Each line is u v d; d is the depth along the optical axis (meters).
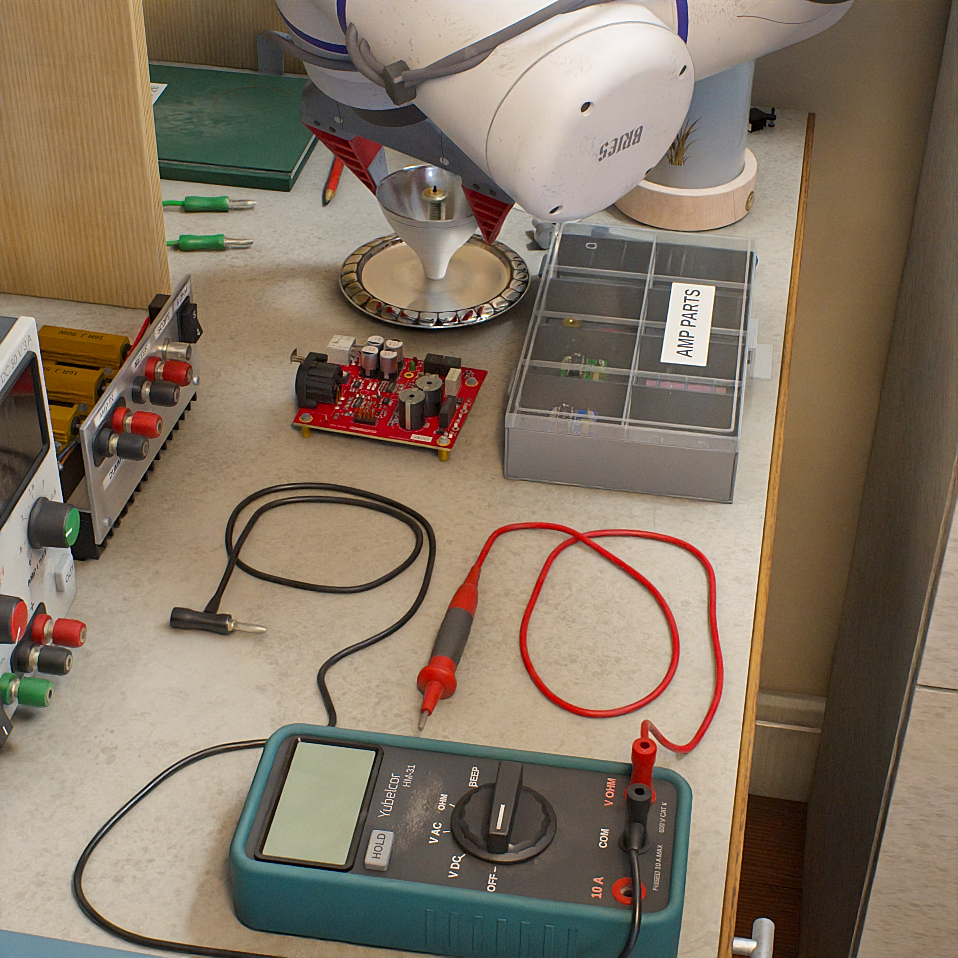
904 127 1.391
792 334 1.127
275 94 1.351
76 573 0.936
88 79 1.048
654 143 0.816
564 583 0.935
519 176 0.780
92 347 1.013
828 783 1.551
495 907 0.722
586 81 0.755
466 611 0.898
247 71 1.413
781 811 1.806
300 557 0.949
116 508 0.944
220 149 1.281
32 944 0.747
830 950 1.309
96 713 0.856
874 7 1.341
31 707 0.859
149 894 0.771
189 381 0.959
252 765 0.831
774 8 0.850
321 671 0.876
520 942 0.731
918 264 1.306
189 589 0.927
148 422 0.915
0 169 1.095
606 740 0.847
